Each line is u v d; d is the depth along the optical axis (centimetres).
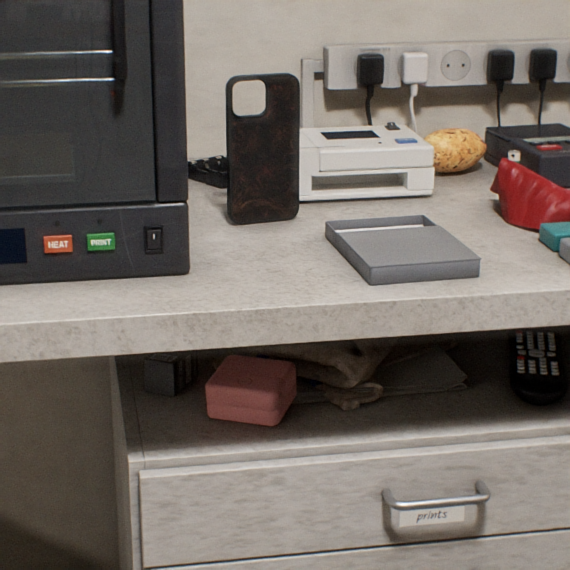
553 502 130.3
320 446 125.2
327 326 113.2
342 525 126.7
